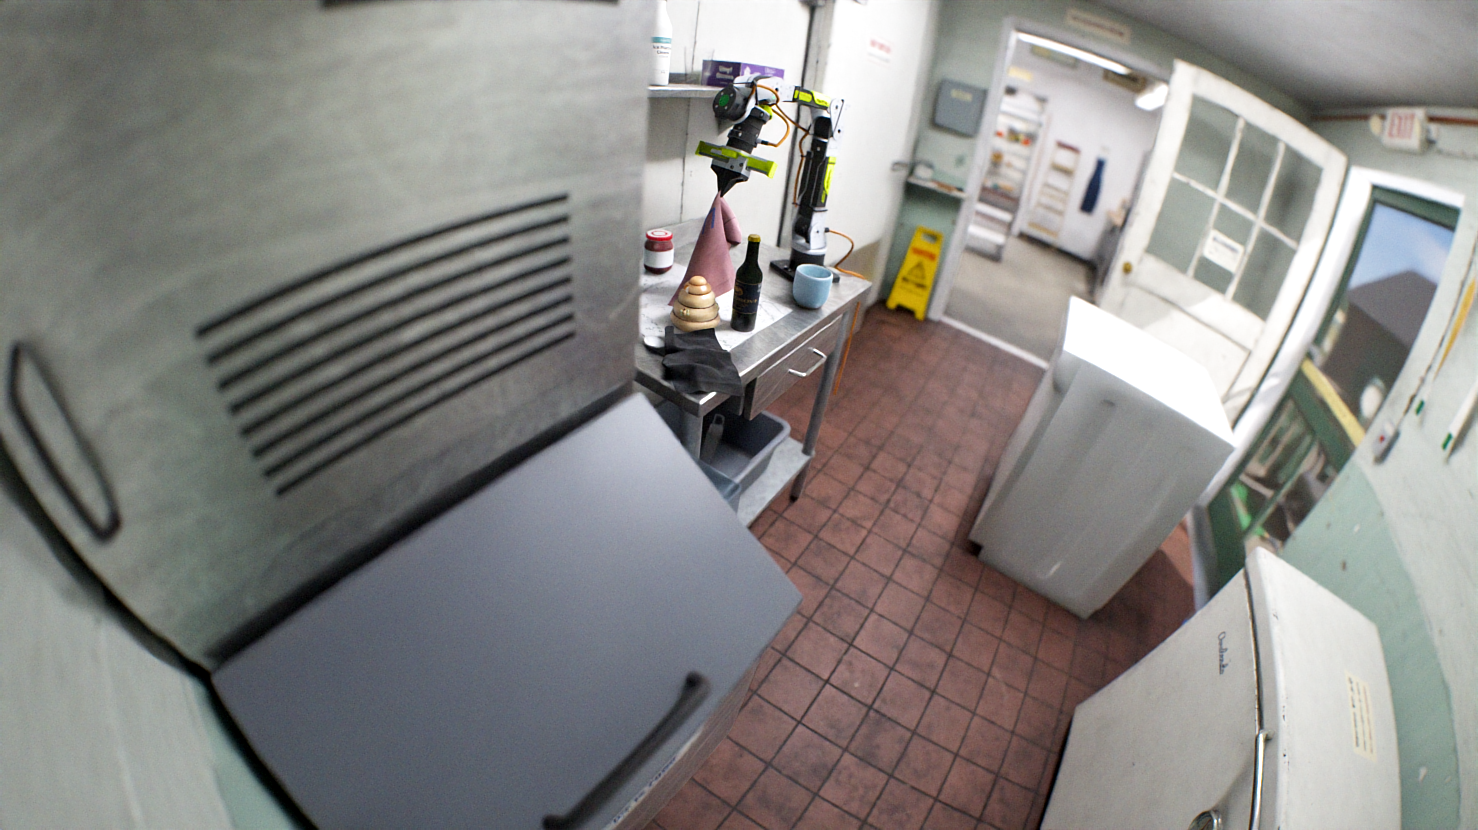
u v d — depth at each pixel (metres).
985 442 2.232
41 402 0.083
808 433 1.636
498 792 0.323
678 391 0.823
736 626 0.536
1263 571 0.582
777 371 1.029
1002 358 2.967
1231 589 0.674
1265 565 0.589
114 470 0.141
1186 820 0.392
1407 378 0.494
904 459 2.079
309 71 0.180
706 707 0.470
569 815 0.317
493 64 0.281
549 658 0.415
